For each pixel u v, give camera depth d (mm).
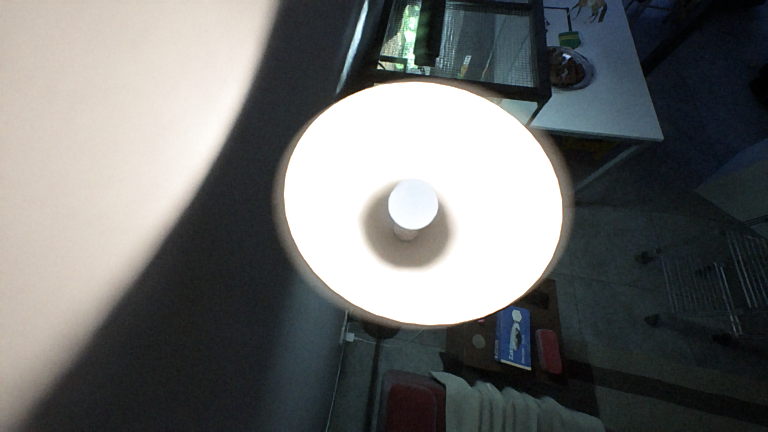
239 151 300
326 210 348
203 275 275
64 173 154
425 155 399
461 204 386
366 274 326
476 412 1032
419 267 364
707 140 2397
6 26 129
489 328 1228
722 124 2469
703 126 2461
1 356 144
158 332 234
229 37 261
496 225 342
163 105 204
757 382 1655
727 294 1862
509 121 318
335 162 358
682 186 2206
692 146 2371
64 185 155
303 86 443
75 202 161
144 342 222
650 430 1546
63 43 147
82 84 156
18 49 133
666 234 2034
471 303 259
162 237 221
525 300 1273
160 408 253
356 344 1697
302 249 250
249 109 307
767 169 1856
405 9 747
